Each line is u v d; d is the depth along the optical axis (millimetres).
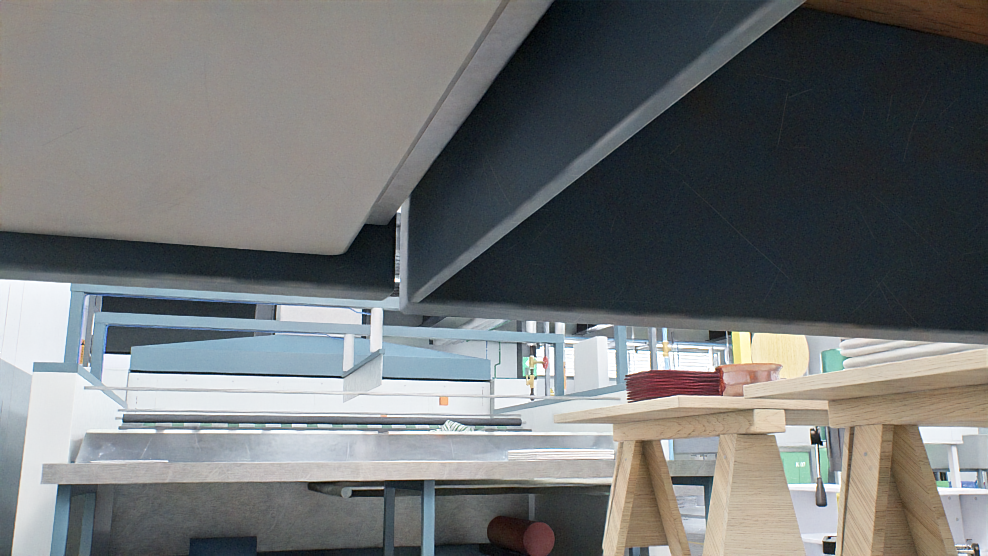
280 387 6008
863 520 1257
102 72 134
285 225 219
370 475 2885
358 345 6353
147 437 3469
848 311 305
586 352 5215
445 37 124
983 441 7819
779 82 318
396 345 6468
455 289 257
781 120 314
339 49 127
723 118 305
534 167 155
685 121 299
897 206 324
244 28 121
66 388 3343
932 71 347
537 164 153
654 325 296
